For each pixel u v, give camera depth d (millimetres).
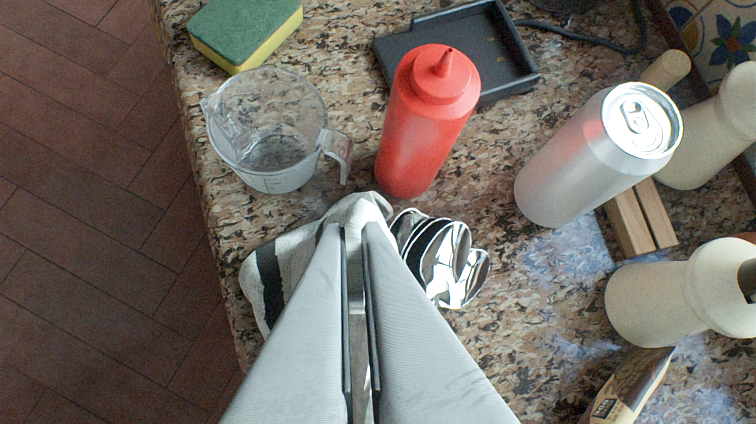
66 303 1254
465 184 470
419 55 309
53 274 1272
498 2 497
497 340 431
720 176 497
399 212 456
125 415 1194
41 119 1387
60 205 1324
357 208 139
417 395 92
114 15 1502
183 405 1212
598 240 466
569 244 462
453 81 306
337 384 96
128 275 1288
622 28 539
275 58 490
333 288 117
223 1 467
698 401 431
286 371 97
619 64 525
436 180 469
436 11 487
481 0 496
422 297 114
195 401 1217
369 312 112
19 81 1414
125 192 1350
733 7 473
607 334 441
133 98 1430
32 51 1444
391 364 99
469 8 496
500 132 489
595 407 400
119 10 1508
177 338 1255
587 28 535
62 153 1365
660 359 379
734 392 436
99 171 1360
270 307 390
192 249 1322
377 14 516
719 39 497
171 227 1334
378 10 517
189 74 477
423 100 312
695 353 443
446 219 427
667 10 548
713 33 502
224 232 437
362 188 460
